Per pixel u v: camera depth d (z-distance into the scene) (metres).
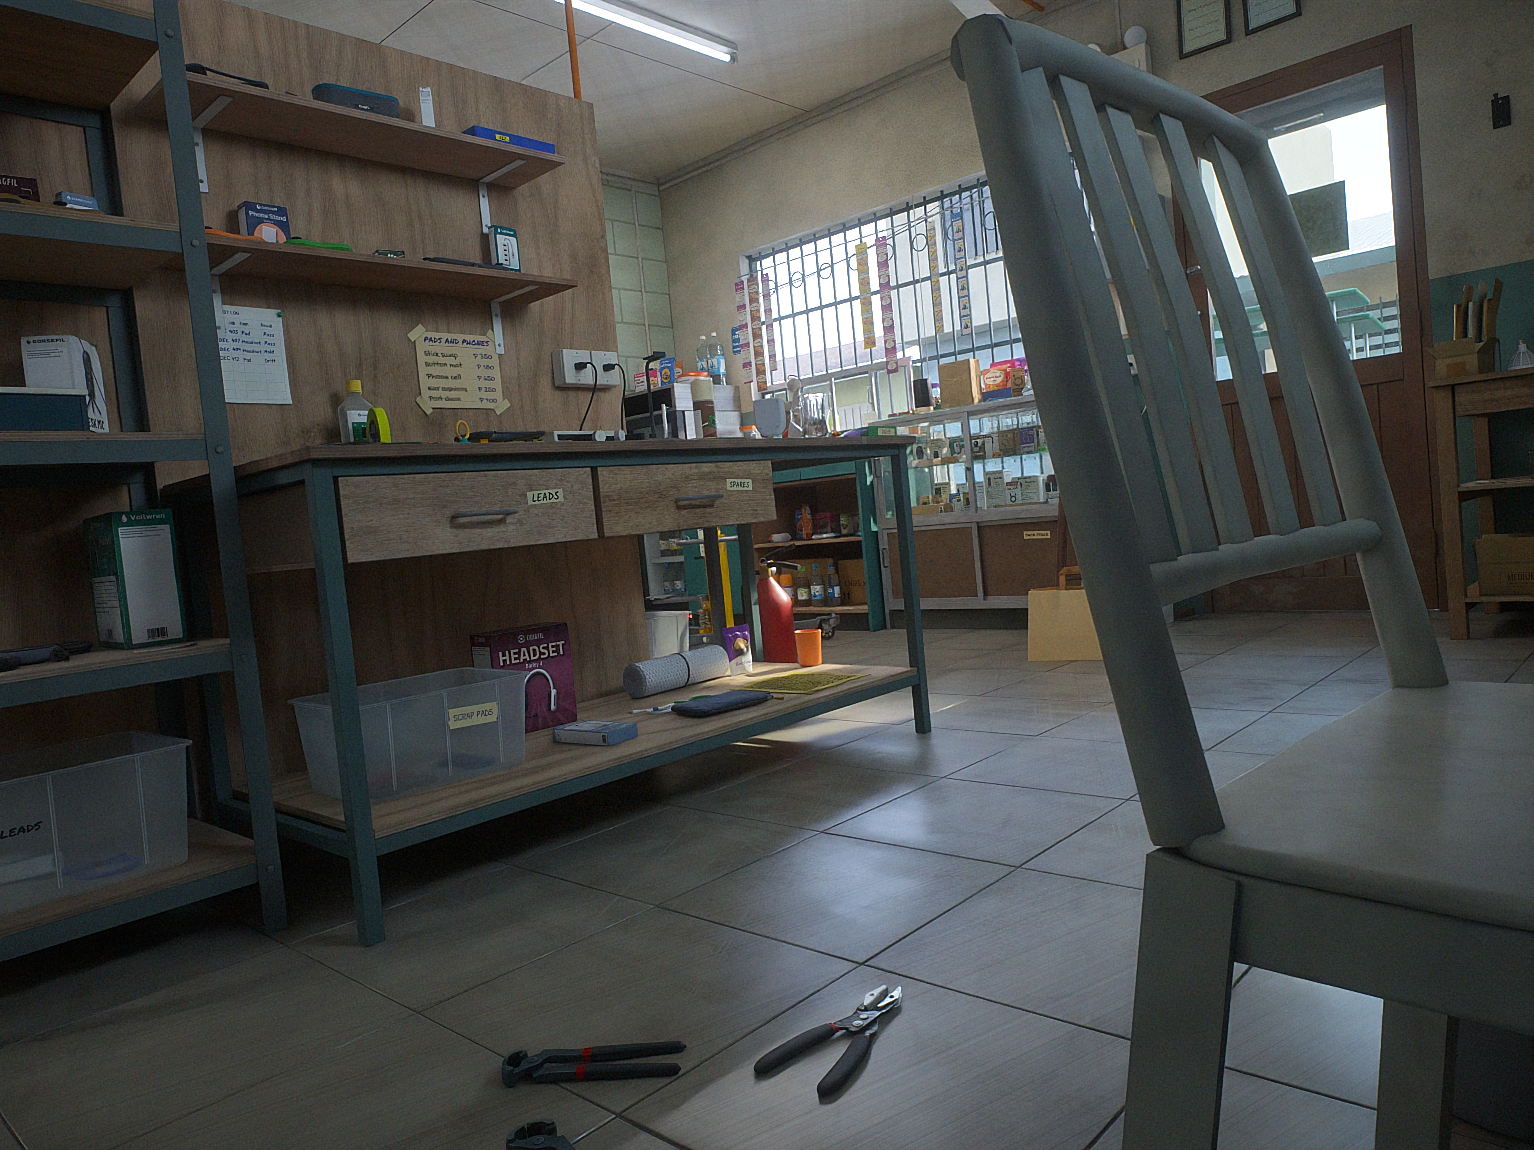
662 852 1.881
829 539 5.026
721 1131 1.004
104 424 1.791
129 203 1.917
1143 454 0.513
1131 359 4.451
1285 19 3.949
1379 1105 0.738
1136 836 1.724
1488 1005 0.362
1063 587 3.612
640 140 5.714
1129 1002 1.176
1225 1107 0.965
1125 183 0.602
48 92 1.791
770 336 5.786
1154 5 4.285
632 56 4.691
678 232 6.312
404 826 1.617
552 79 4.846
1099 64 0.584
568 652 2.316
